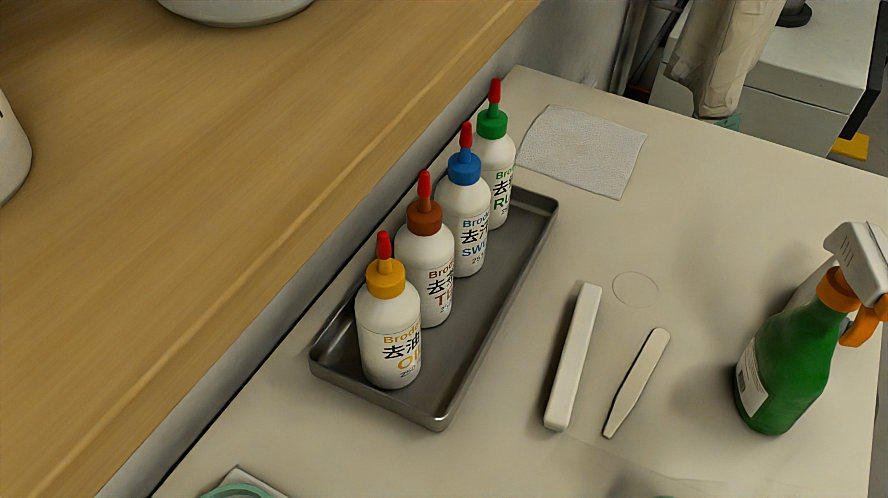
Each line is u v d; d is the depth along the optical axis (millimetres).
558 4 1192
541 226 781
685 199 826
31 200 204
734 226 796
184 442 613
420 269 605
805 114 1663
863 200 834
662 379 649
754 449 602
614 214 804
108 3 286
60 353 167
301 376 640
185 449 619
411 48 269
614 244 770
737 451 600
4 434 152
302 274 698
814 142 1700
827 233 792
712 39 967
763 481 582
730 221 801
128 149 221
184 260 189
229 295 182
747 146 901
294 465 580
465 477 577
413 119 249
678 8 2025
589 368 655
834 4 1833
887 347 1709
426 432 604
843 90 1582
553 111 941
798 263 758
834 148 2029
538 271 739
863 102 1597
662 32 2646
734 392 636
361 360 626
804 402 562
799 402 563
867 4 1839
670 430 612
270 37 271
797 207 822
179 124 231
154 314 176
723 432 613
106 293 180
